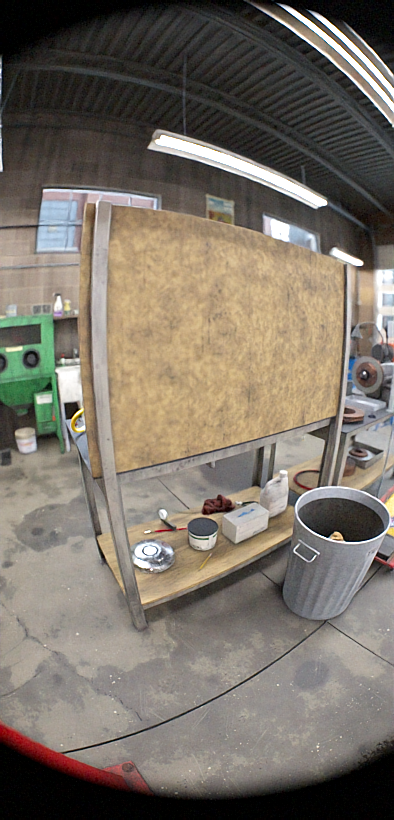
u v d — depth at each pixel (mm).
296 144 3149
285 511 1811
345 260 5930
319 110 2492
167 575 1268
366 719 526
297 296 1151
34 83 1596
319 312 1250
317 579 1071
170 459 975
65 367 3338
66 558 1522
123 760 423
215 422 1047
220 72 1958
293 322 1165
